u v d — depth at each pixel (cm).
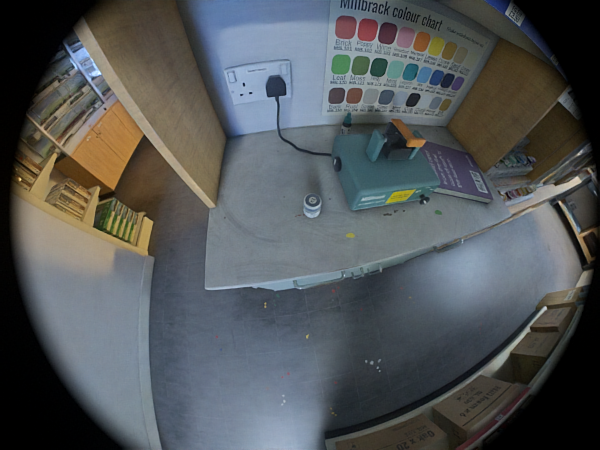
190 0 15.6
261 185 36.5
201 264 113.6
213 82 30.9
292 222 32.3
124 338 65.8
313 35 26.1
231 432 59.6
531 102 20.1
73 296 43.3
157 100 16.0
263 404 71.1
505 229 125.1
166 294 101.1
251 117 41.5
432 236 30.6
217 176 36.2
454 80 34.4
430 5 18.9
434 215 33.0
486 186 34.7
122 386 48.8
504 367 57.4
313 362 85.1
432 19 21.1
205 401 68.5
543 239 115.9
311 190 35.8
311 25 24.3
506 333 78.3
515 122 26.1
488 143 36.3
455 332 86.9
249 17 21.2
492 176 43.9
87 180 114.2
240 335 92.0
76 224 56.4
